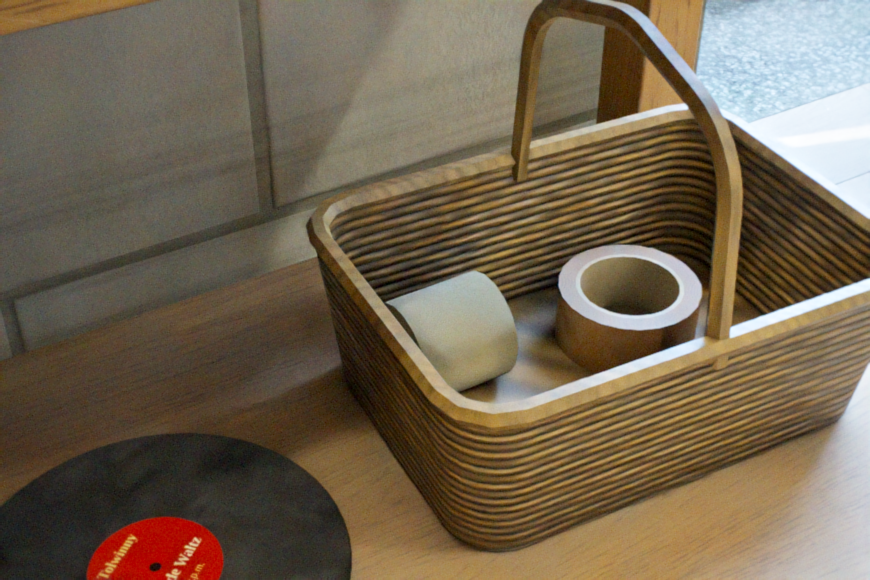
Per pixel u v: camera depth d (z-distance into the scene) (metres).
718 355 0.782
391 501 0.868
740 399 0.837
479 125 1.174
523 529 0.814
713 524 0.853
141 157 1.006
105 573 0.809
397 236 0.946
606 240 1.044
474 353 0.897
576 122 1.241
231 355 0.992
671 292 0.990
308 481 0.875
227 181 1.061
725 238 0.746
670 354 0.771
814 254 0.947
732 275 0.761
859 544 0.839
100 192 1.003
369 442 0.914
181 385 0.963
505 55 1.147
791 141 1.654
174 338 1.008
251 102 1.034
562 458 0.781
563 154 0.983
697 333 1.000
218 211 1.072
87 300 1.049
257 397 0.953
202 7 0.966
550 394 0.741
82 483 0.873
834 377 0.878
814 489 0.879
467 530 0.818
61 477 0.877
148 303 1.083
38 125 0.945
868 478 0.888
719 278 0.761
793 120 1.698
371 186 0.921
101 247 1.030
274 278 1.072
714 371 0.799
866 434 0.923
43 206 0.983
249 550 0.825
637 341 0.933
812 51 1.862
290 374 0.974
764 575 0.818
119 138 0.987
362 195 0.915
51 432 0.921
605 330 0.934
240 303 1.045
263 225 1.105
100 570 0.811
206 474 0.880
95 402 0.947
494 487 0.776
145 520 0.845
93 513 0.850
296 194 1.104
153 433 0.921
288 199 1.102
